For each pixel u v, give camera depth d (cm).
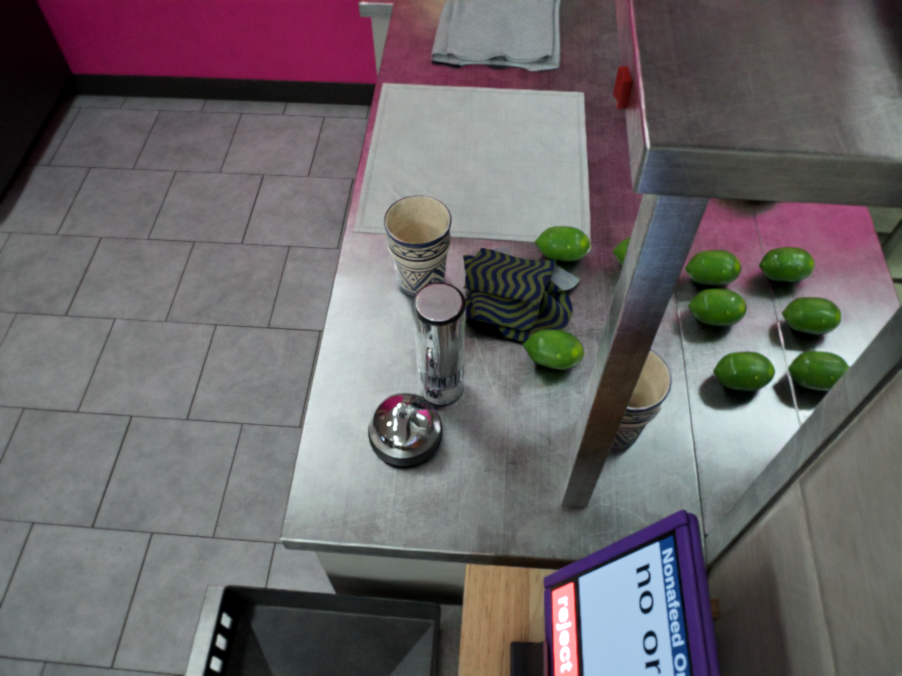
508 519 77.6
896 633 41.1
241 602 88.8
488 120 113.5
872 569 44.1
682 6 43.7
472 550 75.7
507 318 89.5
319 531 76.9
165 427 204.0
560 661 57.0
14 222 248.5
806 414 84.4
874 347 44.8
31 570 181.4
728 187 38.6
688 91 39.1
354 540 76.4
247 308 227.1
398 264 89.7
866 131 37.3
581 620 56.1
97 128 275.6
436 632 81.4
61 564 182.3
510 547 75.9
